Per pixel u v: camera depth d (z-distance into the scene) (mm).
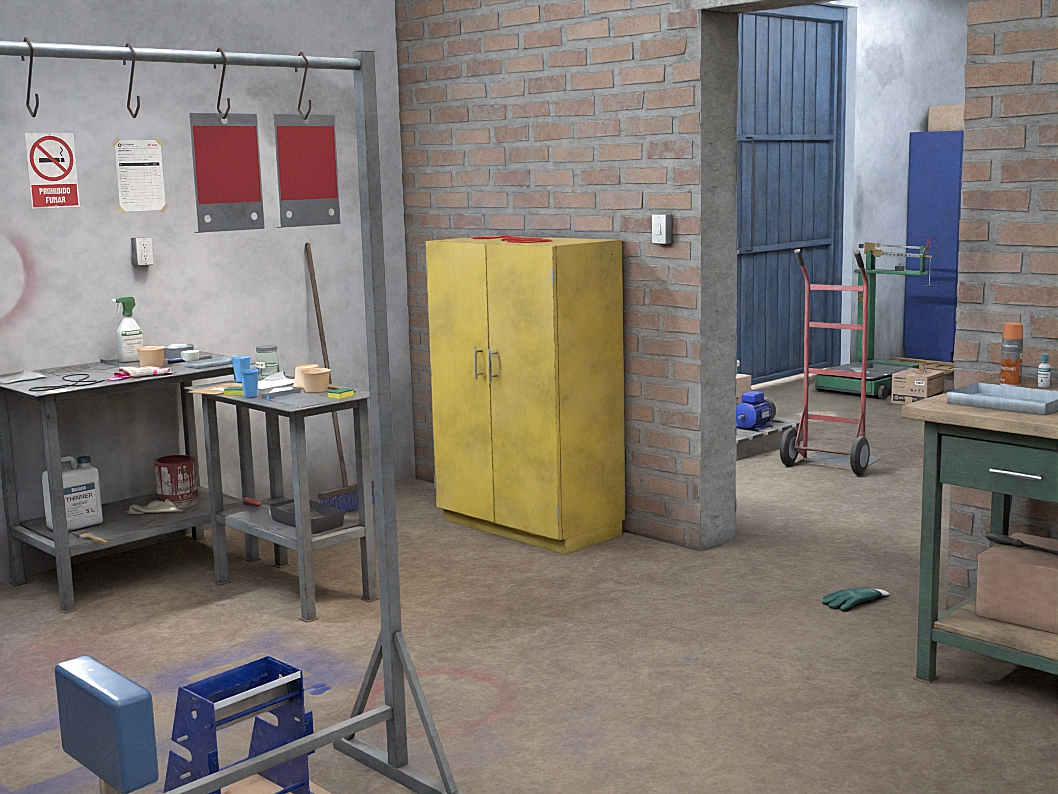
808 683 3853
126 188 5217
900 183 9684
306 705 3789
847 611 4456
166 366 5023
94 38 5049
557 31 5332
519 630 4355
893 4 9317
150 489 5452
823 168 9159
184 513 5050
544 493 5170
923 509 3759
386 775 3330
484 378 5338
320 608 4626
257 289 5719
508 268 5128
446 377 5522
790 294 9025
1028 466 3502
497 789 3248
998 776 3247
